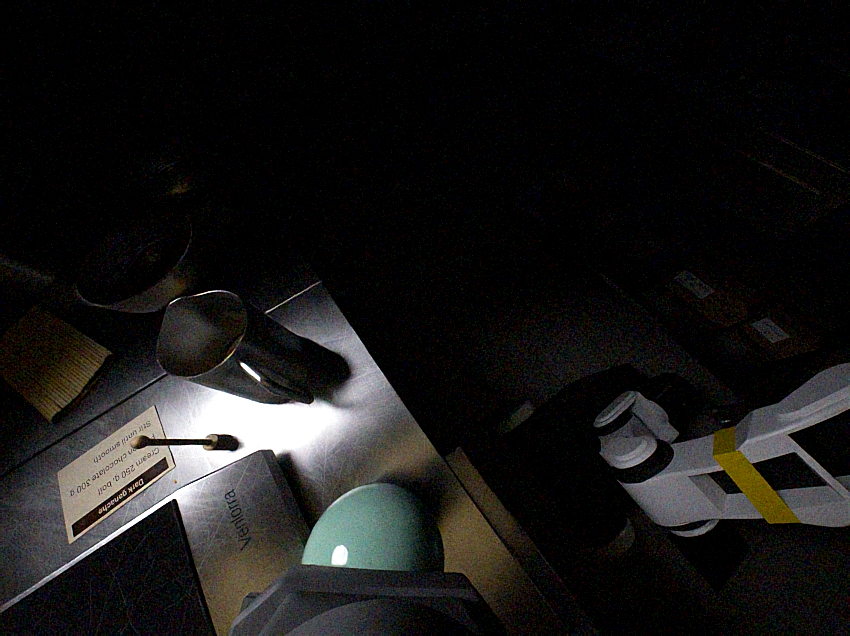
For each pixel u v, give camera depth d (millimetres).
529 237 1589
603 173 1237
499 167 1894
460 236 1609
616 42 769
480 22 2465
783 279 1402
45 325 377
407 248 1583
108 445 303
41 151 726
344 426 308
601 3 2665
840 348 1012
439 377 1240
